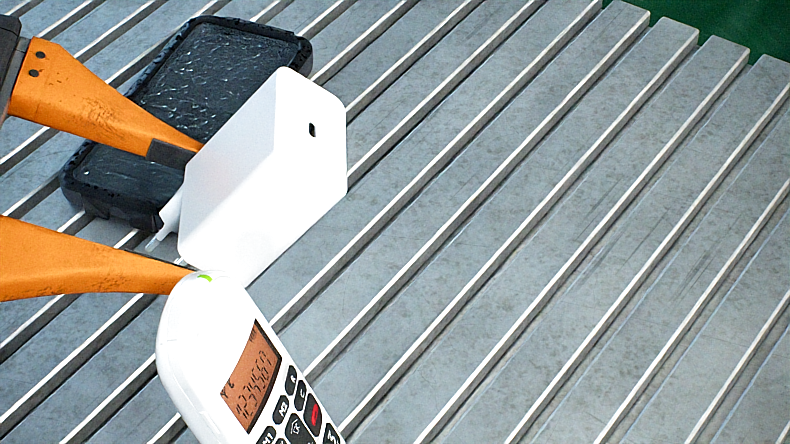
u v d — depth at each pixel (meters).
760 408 0.647
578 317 0.690
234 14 0.881
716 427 0.654
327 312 0.697
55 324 0.697
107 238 0.739
